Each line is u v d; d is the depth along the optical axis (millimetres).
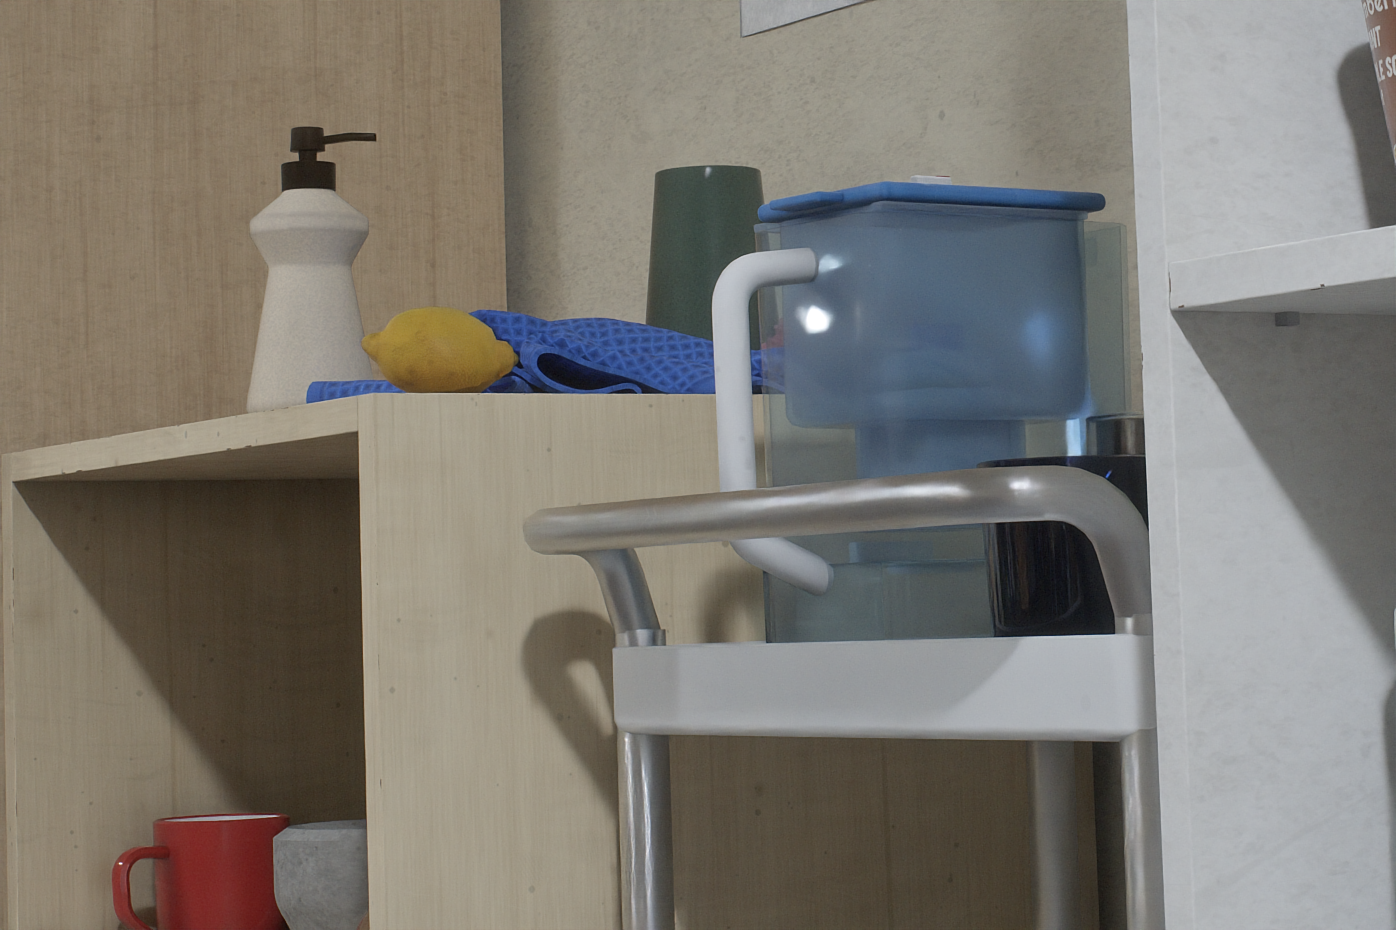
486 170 2538
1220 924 1297
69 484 2174
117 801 2168
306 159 2045
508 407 1774
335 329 2016
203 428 1906
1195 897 1292
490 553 1759
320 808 2244
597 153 2473
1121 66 1978
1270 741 1320
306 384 2001
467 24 2542
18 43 2349
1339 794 1336
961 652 1473
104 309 2363
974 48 2097
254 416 1850
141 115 2393
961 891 1895
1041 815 1843
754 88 2302
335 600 2266
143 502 2200
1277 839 1317
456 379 1801
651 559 1811
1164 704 1309
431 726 1731
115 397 2361
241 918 2100
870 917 1861
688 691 1656
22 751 2138
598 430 1802
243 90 2438
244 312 2420
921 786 1888
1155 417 1319
